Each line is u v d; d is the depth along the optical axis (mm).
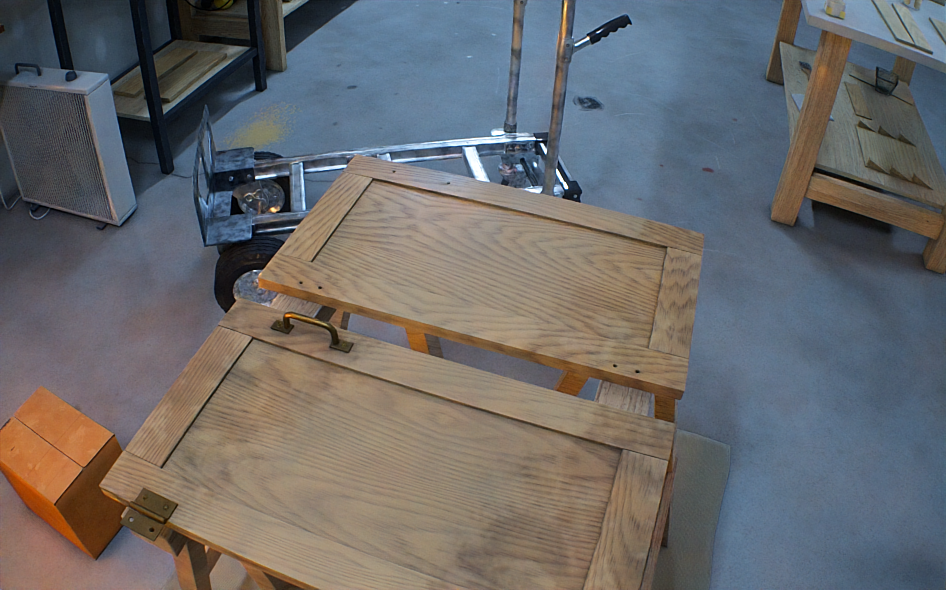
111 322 1959
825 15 1868
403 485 794
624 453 828
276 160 2082
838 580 1442
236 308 976
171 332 1944
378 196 1179
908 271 2276
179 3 3022
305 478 794
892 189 2255
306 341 938
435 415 867
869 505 1589
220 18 3027
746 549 1518
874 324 2070
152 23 2925
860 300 2150
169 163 2485
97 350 1878
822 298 2149
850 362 1949
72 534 1357
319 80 3040
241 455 810
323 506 769
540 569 724
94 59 2644
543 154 2174
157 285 2079
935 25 1991
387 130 2739
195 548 1001
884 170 2311
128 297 2037
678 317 995
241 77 3067
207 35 3356
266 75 3078
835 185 2271
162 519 724
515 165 2353
